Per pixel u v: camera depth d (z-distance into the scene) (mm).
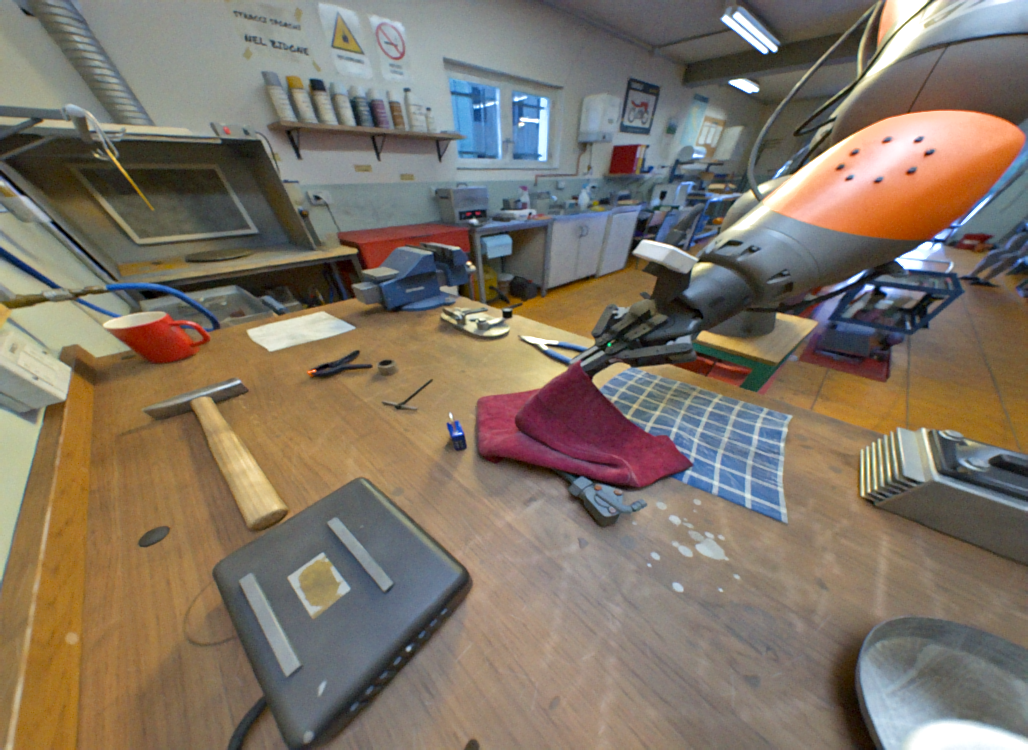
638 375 500
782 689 195
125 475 342
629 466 317
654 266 257
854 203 232
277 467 349
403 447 373
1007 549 255
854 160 237
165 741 179
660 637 217
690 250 4848
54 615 216
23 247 732
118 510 306
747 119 5165
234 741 170
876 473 307
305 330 655
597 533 281
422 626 194
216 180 1431
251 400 456
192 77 1346
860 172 232
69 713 185
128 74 1243
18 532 253
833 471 337
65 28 1041
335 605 201
